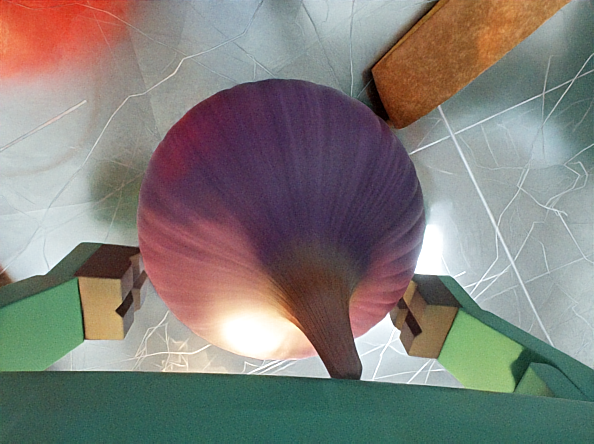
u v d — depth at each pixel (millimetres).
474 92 114
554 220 130
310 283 63
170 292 77
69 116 105
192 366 134
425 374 146
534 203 127
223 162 66
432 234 127
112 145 108
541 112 118
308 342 82
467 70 92
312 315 60
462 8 87
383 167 72
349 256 70
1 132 105
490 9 86
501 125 118
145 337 129
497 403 50
